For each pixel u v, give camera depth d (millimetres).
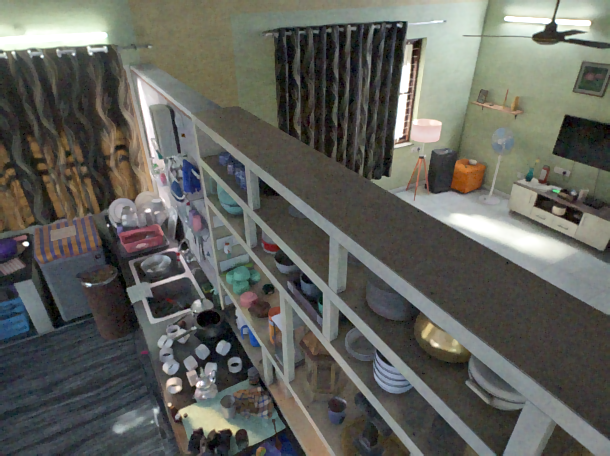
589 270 4985
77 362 3863
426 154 6853
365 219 1289
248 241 2097
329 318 1486
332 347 1534
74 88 3891
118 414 3390
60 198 4167
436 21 5577
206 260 3417
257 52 4651
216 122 2217
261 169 1667
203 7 4170
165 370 2673
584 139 5339
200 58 4375
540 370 784
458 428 1004
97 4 3731
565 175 5730
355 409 2026
